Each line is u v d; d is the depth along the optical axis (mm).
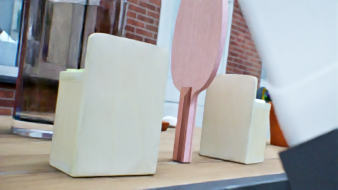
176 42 559
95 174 345
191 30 516
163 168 436
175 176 395
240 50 4810
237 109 562
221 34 443
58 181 316
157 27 3745
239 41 4779
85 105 334
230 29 4622
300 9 152
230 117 567
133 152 368
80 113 336
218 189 359
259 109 572
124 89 357
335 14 144
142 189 325
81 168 336
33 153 443
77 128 338
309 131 138
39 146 503
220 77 582
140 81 367
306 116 139
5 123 764
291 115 142
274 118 991
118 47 351
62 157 357
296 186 139
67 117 358
